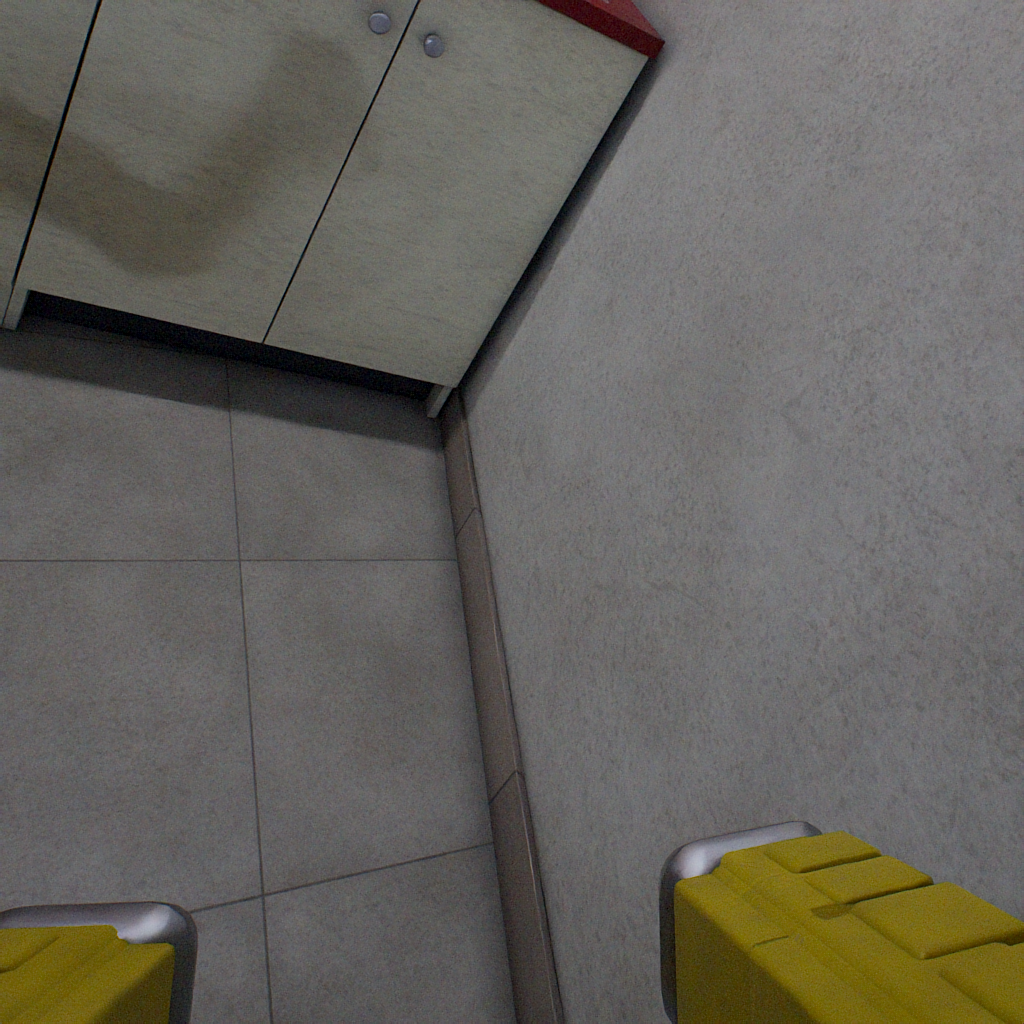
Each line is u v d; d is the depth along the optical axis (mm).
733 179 1161
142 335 1520
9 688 997
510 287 1614
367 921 998
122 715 1036
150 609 1154
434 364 1664
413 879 1058
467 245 1536
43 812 922
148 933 75
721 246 1137
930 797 676
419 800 1138
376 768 1142
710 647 930
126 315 1490
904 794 695
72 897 880
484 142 1434
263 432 1500
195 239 1382
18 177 1251
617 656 1061
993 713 655
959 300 795
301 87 1297
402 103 1356
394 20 1281
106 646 1088
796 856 84
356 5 1254
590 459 1252
